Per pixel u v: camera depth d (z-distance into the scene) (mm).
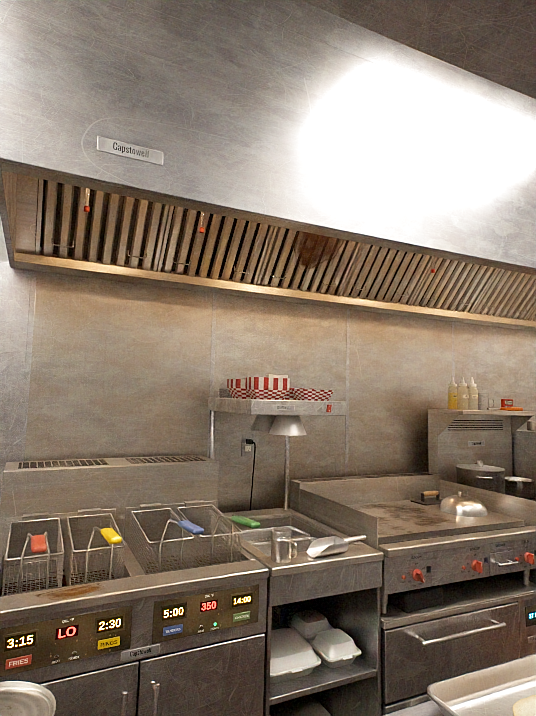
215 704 1502
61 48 1174
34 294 2110
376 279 2699
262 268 2405
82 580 1607
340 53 1535
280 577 1621
